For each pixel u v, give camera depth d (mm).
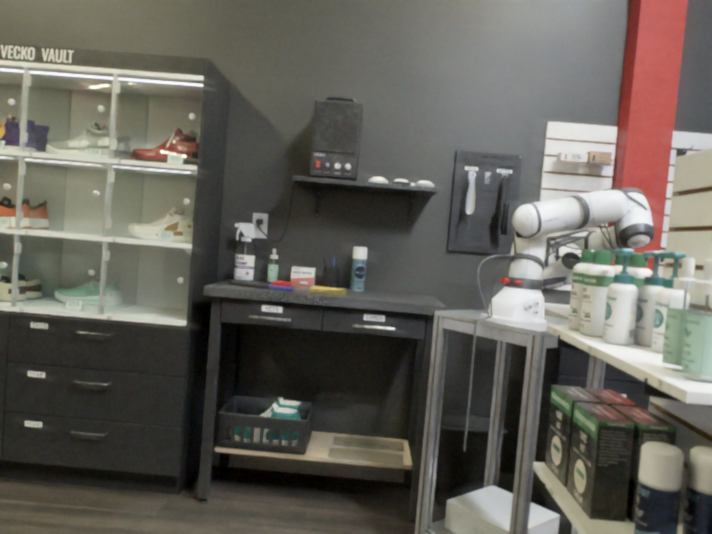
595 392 1264
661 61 2646
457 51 2785
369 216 2831
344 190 2828
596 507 1054
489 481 2349
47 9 2825
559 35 2769
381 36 2791
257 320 2430
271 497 2599
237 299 2429
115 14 2818
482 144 2801
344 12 2790
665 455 852
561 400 1242
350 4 2788
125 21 2818
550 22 2768
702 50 2756
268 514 2441
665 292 997
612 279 1141
